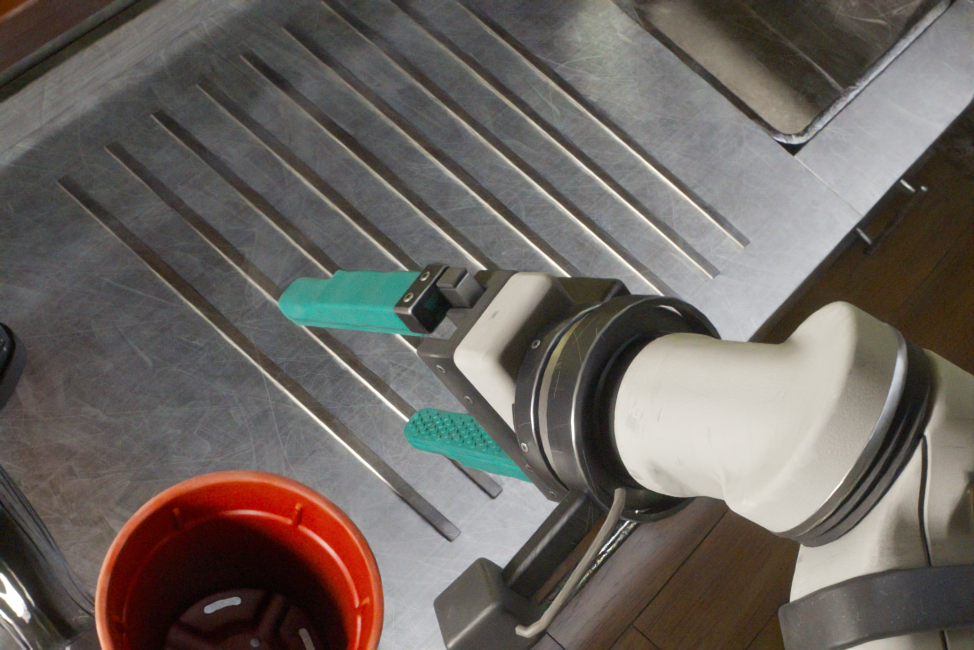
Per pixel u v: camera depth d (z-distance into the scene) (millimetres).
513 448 403
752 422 296
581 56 1065
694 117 1077
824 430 270
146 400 854
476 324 366
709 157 1065
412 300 378
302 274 920
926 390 278
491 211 984
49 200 884
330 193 946
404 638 849
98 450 833
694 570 1942
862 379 271
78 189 890
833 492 277
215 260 904
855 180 1104
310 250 925
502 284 374
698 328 372
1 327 802
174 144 928
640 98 1067
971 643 276
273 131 955
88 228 885
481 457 469
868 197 1101
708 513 1982
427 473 894
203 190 921
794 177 1085
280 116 961
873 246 1617
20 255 864
